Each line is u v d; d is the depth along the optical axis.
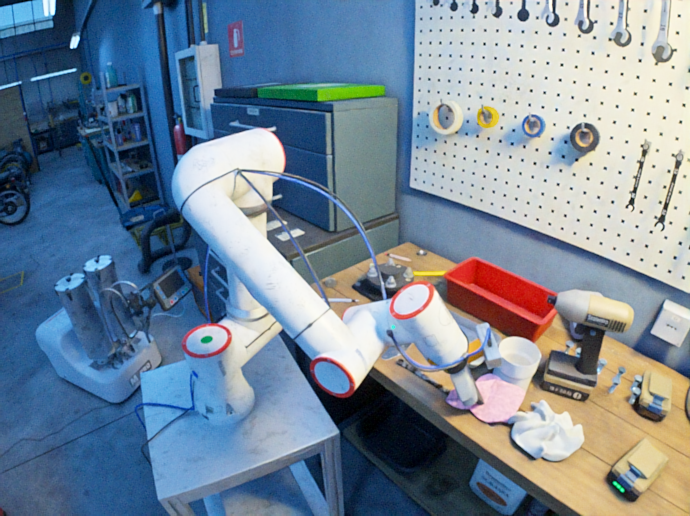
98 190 5.402
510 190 1.019
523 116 0.904
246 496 1.196
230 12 1.842
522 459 0.634
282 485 1.241
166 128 3.485
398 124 1.271
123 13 3.745
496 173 1.035
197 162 0.579
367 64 1.269
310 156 1.200
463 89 1.010
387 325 0.614
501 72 0.900
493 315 0.963
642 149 0.676
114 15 4.181
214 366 0.784
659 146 0.664
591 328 0.679
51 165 7.877
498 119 0.950
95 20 5.625
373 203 1.330
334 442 0.858
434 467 1.343
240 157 0.632
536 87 0.844
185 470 0.742
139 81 3.600
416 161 1.252
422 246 1.395
